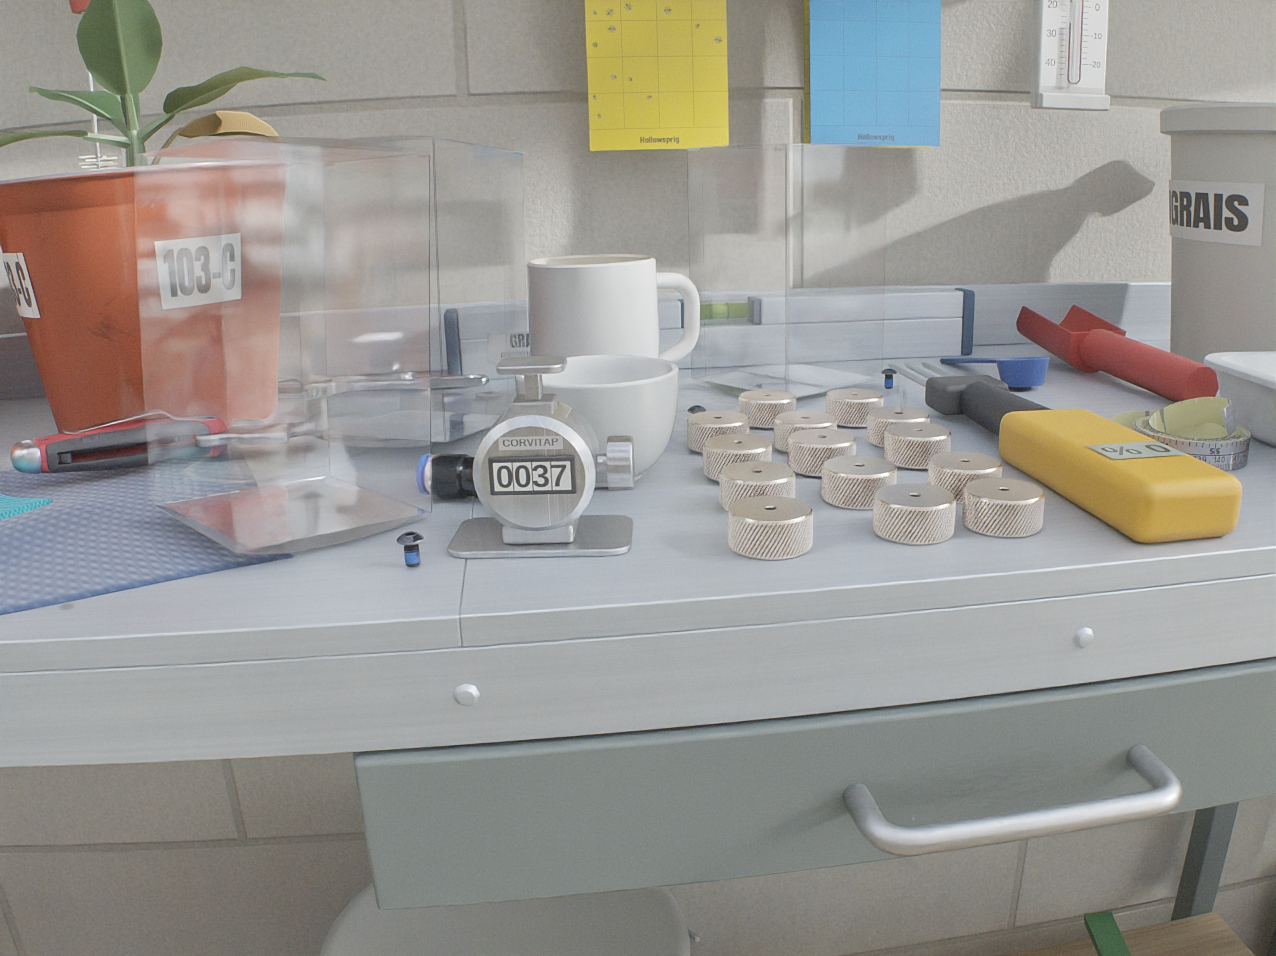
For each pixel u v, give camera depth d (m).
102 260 0.532
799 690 0.363
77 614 0.344
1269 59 0.799
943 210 0.806
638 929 0.677
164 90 0.709
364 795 0.350
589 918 0.689
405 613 0.342
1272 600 0.380
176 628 0.332
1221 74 0.799
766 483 0.422
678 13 0.690
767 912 0.985
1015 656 0.371
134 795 0.867
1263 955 1.112
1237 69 0.799
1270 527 0.393
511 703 0.351
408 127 0.739
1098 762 0.386
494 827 0.360
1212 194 0.656
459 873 0.364
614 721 0.358
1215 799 0.401
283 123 0.727
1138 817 0.351
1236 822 1.038
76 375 0.561
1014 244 0.821
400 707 0.346
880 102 0.720
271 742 0.344
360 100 0.729
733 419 0.523
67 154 0.712
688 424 0.525
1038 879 1.020
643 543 0.401
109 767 0.857
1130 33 0.781
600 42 0.690
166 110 0.578
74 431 0.499
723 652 0.355
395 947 0.662
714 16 0.693
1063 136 0.799
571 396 0.439
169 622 0.337
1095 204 0.819
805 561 0.377
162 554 0.400
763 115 0.768
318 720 0.344
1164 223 0.831
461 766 0.351
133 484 0.498
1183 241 0.700
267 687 0.338
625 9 0.685
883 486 0.429
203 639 0.331
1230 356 0.549
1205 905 0.993
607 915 0.692
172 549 0.405
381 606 0.348
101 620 0.339
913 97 0.721
